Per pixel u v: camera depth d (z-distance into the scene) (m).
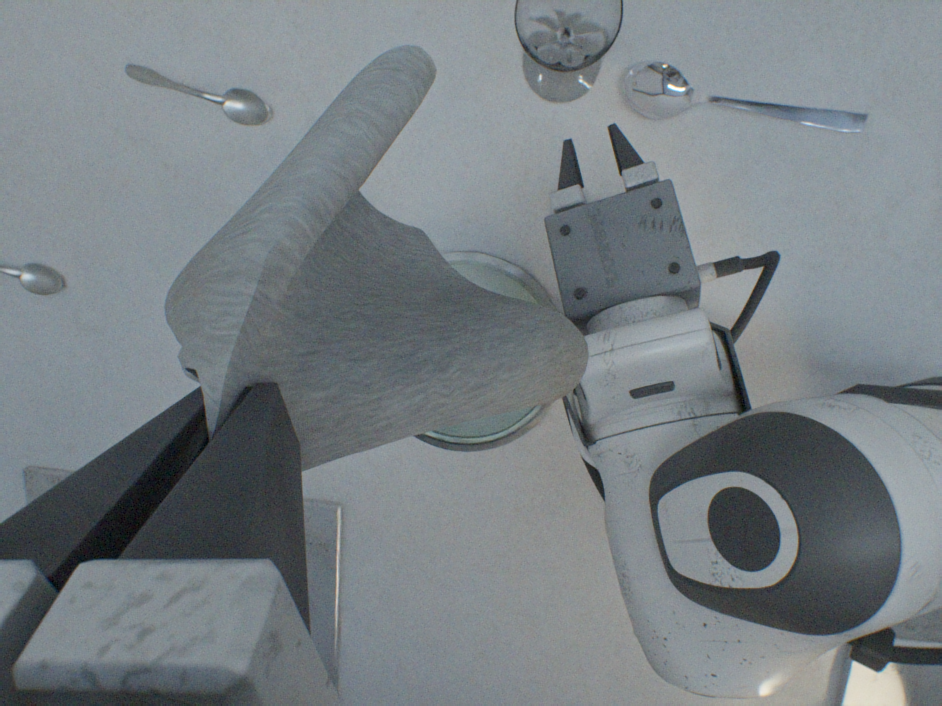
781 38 0.470
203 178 0.542
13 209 0.568
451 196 0.522
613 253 0.363
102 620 0.052
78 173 0.554
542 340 0.207
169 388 0.588
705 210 0.502
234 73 0.521
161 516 0.068
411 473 0.578
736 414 0.325
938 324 0.500
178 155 0.541
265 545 0.069
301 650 0.059
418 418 0.145
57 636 0.051
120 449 0.082
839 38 0.466
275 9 0.506
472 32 0.494
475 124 0.508
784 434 0.239
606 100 0.493
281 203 0.103
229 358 0.090
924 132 0.472
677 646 0.300
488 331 0.187
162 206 0.552
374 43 0.504
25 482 0.617
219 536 0.064
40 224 0.568
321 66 0.512
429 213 0.527
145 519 0.076
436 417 0.154
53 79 0.539
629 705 0.604
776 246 0.502
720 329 0.334
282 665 0.055
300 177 0.106
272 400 0.090
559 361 0.213
